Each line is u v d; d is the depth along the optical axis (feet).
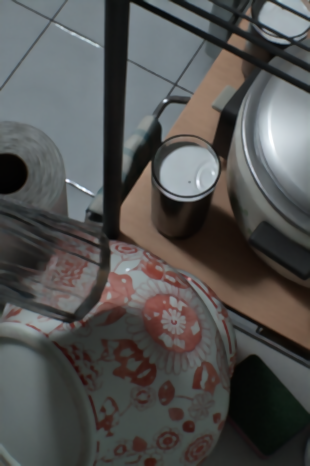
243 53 2.484
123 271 3.146
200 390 3.073
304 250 3.533
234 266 3.955
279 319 3.879
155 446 3.065
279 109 3.567
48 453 3.102
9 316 3.166
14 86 7.270
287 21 3.976
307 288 3.936
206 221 4.024
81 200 6.948
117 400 2.994
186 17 7.587
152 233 3.991
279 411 3.628
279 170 3.488
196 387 3.064
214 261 3.959
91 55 7.409
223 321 3.438
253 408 3.627
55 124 7.167
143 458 3.080
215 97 4.250
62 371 2.952
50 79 7.309
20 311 3.157
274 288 3.928
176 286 3.161
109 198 3.620
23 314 3.126
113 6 2.587
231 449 3.667
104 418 2.972
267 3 4.005
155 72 7.382
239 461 3.650
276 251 3.525
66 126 7.166
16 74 7.310
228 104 3.821
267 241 3.538
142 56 7.430
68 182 6.995
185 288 3.181
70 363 2.963
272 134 3.532
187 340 3.073
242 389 3.654
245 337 3.843
